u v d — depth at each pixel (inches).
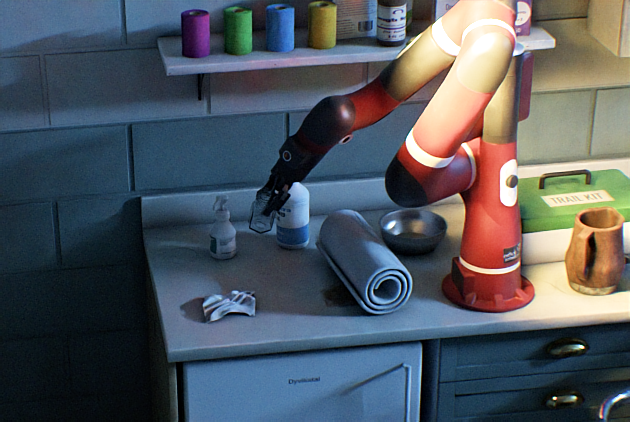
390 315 127.66
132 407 154.69
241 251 139.64
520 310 127.87
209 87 139.88
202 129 141.57
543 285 131.89
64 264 146.15
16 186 141.71
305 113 142.23
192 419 127.87
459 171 123.79
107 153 141.41
